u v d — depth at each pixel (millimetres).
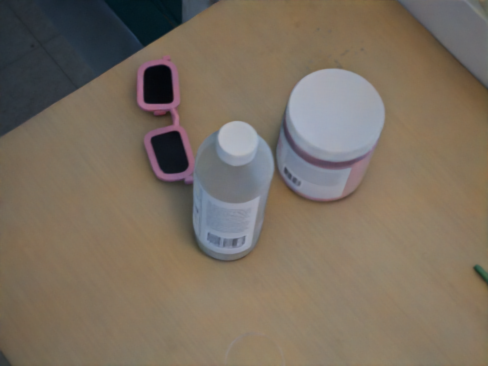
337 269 870
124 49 2243
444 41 984
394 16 999
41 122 915
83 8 2286
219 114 932
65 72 2210
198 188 758
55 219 872
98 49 2238
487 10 907
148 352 824
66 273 850
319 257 874
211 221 788
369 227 890
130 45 2249
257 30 979
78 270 852
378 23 993
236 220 775
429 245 887
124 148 909
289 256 872
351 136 812
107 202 883
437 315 857
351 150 806
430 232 892
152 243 868
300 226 886
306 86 831
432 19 979
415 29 993
